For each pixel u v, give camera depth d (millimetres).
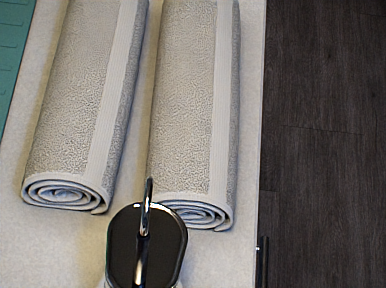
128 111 947
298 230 2002
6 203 896
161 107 941
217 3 1020
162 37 1003
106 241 881
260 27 1067
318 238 1994
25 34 1024
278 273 1934
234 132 936
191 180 873
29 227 883
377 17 2415
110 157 898
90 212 899
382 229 2022
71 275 856
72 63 957
